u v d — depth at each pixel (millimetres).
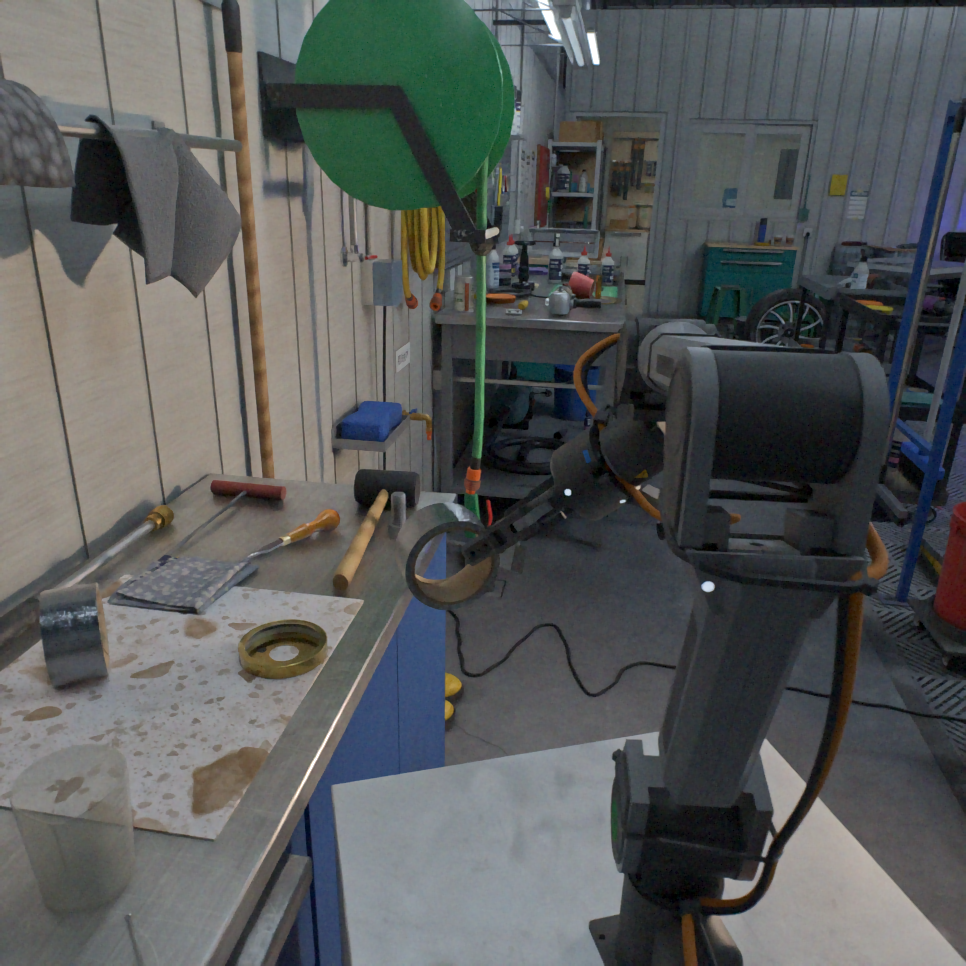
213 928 530
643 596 2766
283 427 1647
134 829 608
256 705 752
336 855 684
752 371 334
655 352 531
